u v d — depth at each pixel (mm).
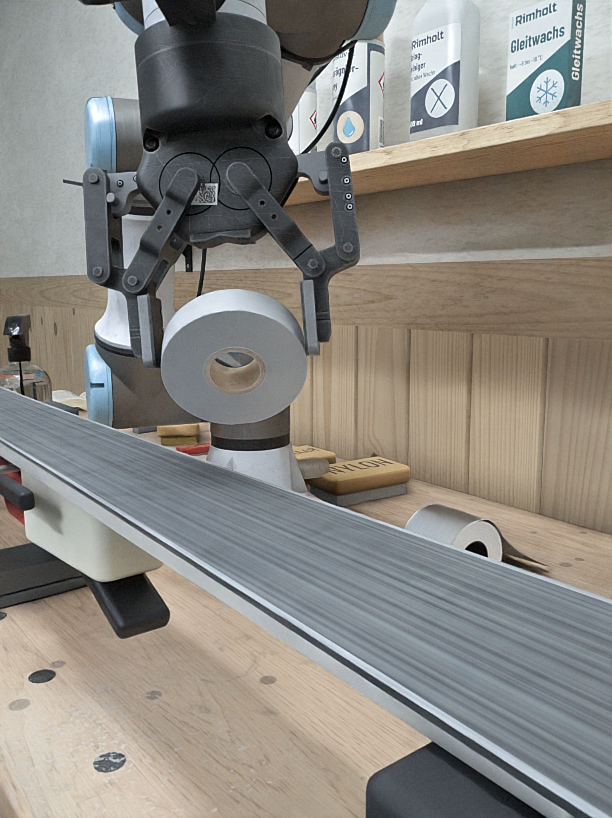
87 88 1802
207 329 363
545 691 188
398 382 1051
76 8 1803
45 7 1963
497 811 162
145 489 376
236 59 349
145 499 358
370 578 260
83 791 404
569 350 828
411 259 1005
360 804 392
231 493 367
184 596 655
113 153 620
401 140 996
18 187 2302
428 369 1002
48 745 445
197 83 346
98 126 612
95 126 612
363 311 1093
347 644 213
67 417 582
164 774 418
